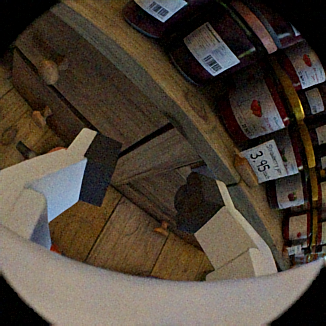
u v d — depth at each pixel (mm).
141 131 224
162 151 237
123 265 371
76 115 258
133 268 385
